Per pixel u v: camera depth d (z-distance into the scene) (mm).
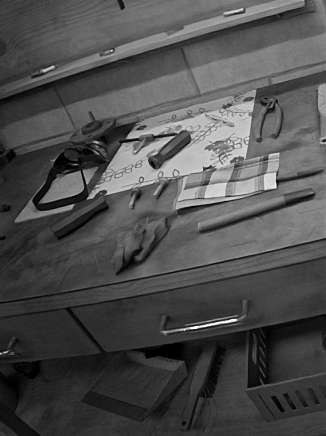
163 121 1237
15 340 740
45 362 1347
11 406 1166
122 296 690
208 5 1147
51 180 1031
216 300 720
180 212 809
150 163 979
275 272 699
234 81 1273
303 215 717
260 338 1207
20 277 735
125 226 810
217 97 1291
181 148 1040
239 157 940
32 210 950
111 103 1272
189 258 687
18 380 1289
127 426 1090
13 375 1312
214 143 1030
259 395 977
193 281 683
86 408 1161
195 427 1061
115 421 1110
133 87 1256
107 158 1111
